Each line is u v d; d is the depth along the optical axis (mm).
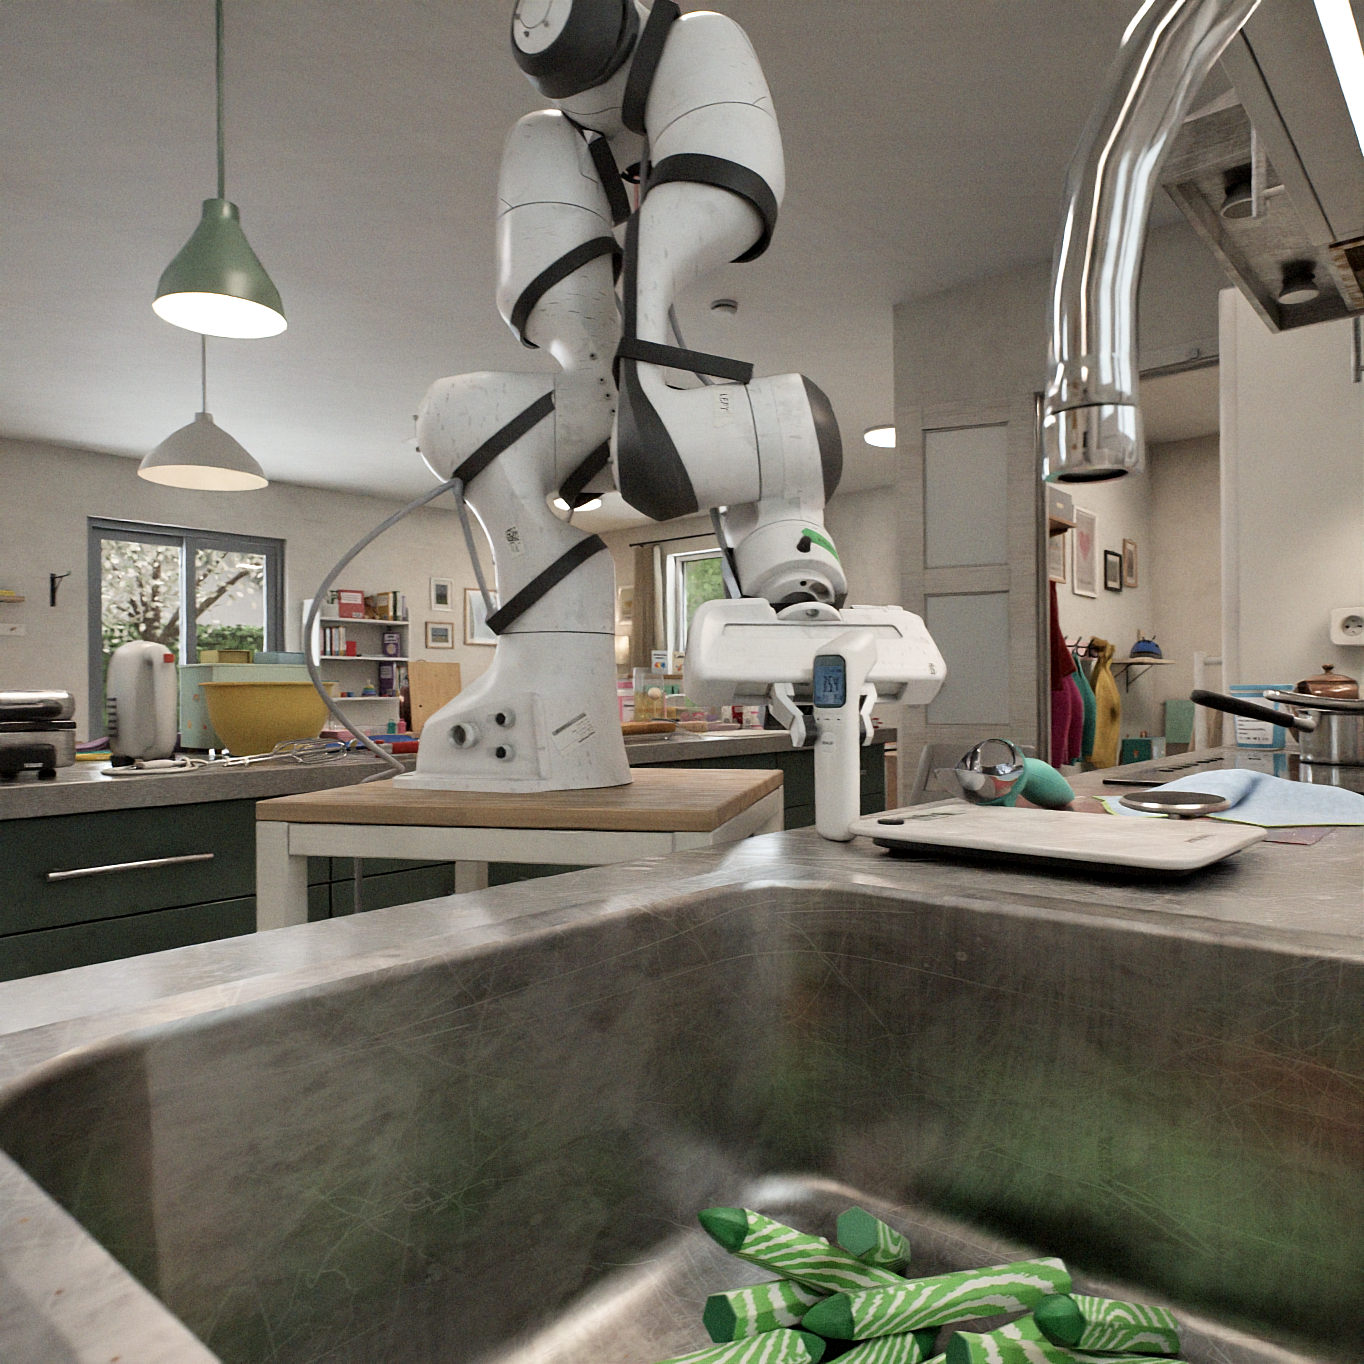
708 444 756
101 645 6312
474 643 8364
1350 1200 386
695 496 777
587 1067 451
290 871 798
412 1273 376
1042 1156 464
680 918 505
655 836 723
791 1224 513
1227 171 1096
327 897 1541
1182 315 3237
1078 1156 453
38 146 2748
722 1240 397
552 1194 430
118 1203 300
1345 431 1880
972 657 3570
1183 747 6091
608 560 921
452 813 760
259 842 799
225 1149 327
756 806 912
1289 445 1940
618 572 9264
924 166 2891
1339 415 1886
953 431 3594
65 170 2874
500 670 900
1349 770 1198
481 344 4333
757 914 543
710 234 799
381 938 435
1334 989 393
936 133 2720
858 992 532
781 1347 375
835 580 799
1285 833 719
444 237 3315
